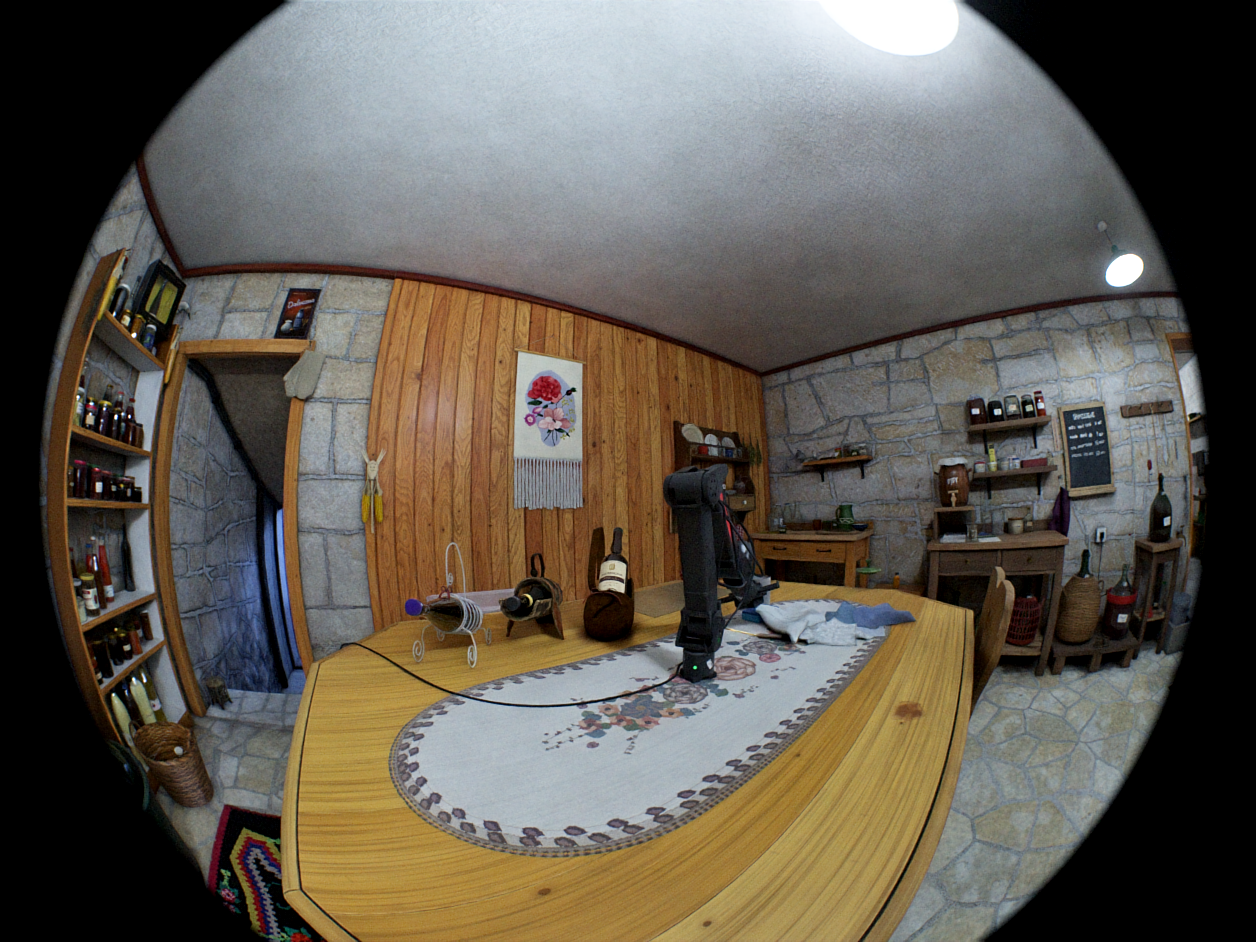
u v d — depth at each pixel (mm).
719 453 2691
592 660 730
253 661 1448
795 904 120
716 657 717
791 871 162
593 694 574
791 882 148
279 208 708
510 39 409
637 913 140
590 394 2108
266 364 1177
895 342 2150
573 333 2075
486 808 267
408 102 537
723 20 351
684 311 2137
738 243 1436
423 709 462
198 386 943
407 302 1493
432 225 1180
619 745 418
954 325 1709
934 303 1582
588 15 358
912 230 1052
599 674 659
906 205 916
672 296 1960
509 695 553
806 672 583
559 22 374
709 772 344
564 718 489
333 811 180
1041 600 1120
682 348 2609
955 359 1760
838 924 79
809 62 432
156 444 642
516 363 1844
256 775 518
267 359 1135
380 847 161
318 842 125
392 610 1383
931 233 1018
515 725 457
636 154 938
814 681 541
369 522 1359
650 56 516
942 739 266
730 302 1999
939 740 267
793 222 1230
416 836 196
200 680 698
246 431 1520
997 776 467
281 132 373
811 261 1493
